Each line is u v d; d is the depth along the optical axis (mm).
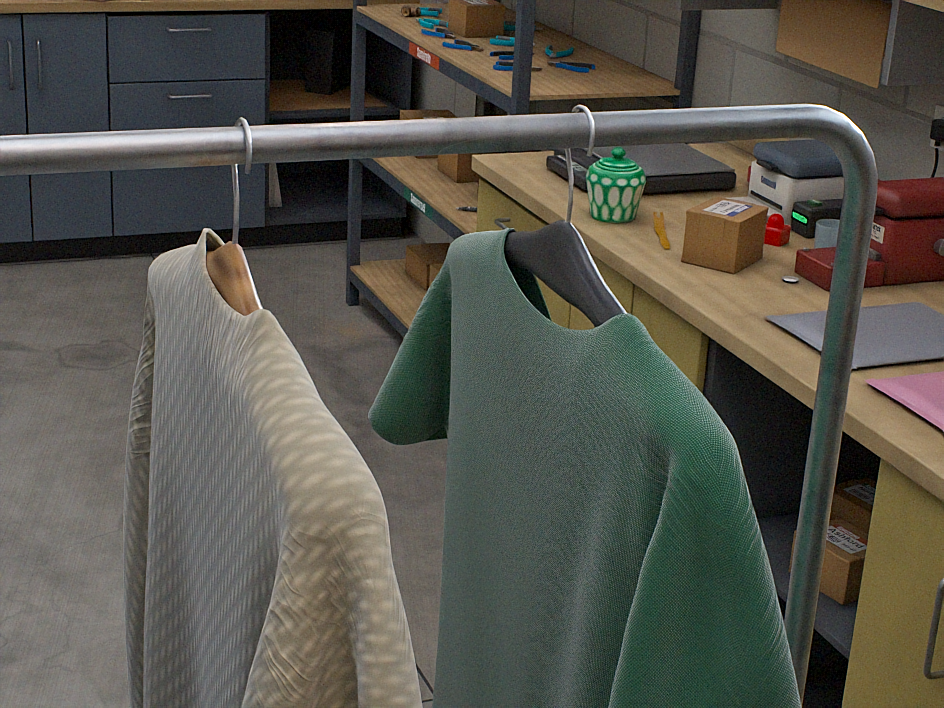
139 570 1341
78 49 5319
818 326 2654
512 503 1236
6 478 4023
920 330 2661
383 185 6149
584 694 1131
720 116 1150
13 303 5186
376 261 5327
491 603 1299
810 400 2451
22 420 4350
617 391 1053
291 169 6407
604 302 1091
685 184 3421
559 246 1142
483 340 1264
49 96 5339
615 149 3187
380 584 913
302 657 931
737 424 2850
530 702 1241
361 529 914
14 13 5214
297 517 916
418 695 942
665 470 1018
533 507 1195
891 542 2315
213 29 5459
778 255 3059
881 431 2301
